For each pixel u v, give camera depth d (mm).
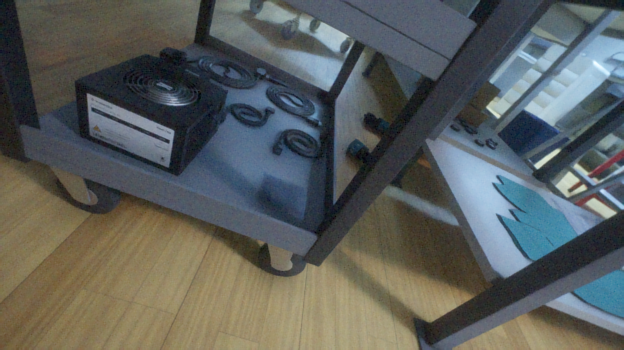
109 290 390
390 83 2174
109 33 916
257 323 440
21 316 333
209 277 462
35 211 425
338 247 636
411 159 911
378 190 318
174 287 428
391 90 2013
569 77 2914
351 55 757
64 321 346
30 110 322
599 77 2899
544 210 796
